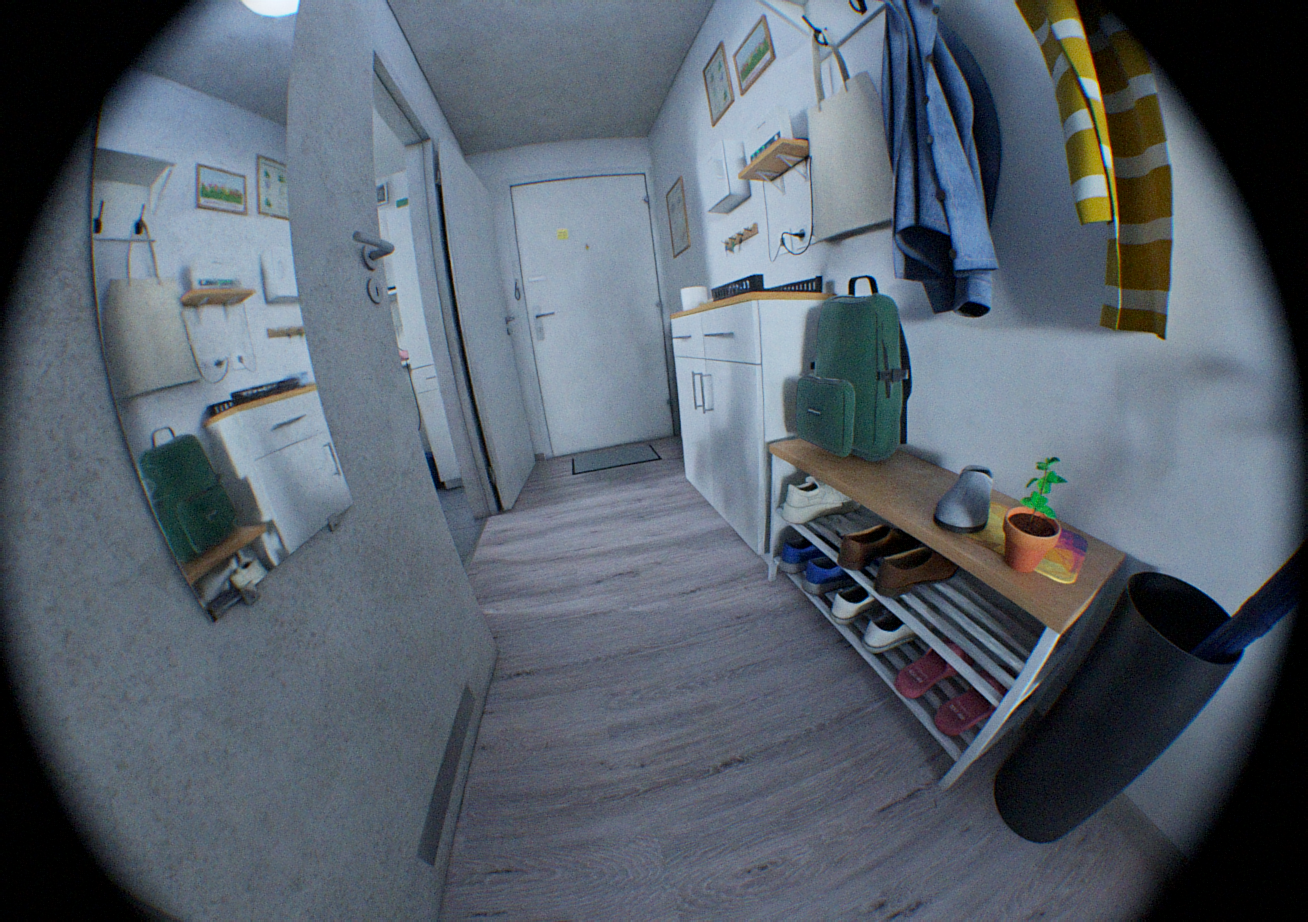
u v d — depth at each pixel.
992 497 0.558
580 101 1.536
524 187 2.059
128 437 0.145
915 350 0.732
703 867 0.446
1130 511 0.307
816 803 0.515
